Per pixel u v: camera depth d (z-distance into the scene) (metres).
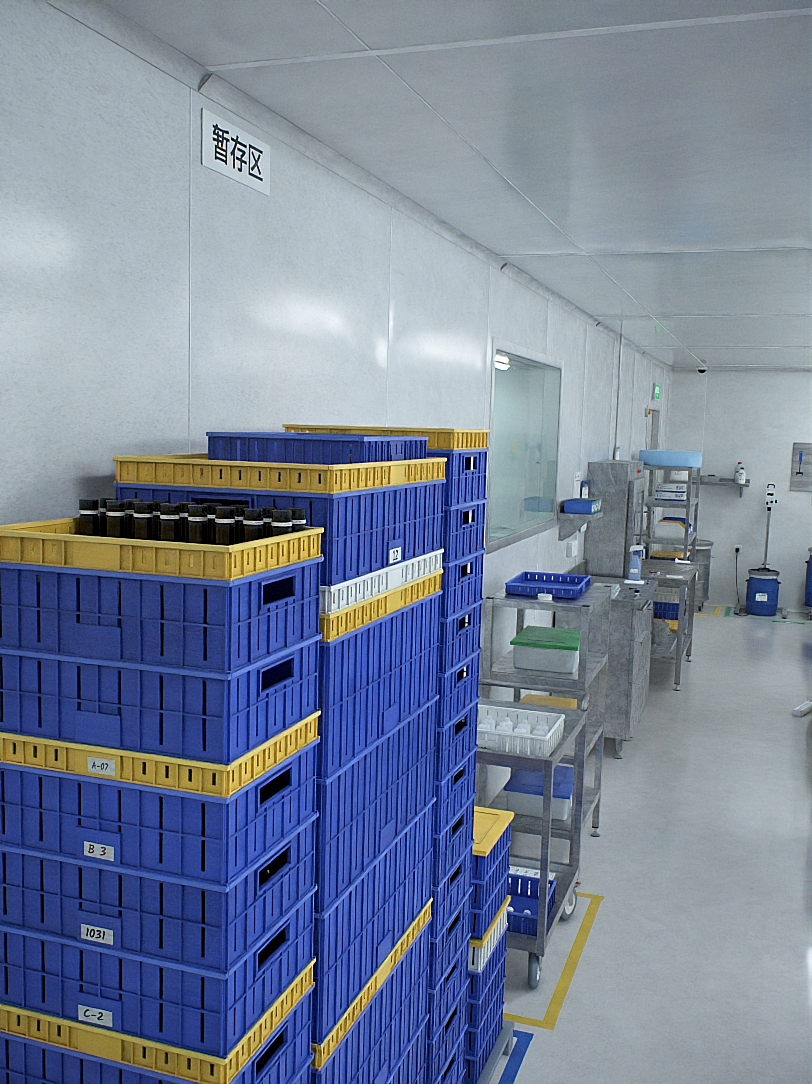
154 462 1.738
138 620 1.394
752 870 4.455
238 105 2.242
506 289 4.501
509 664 4.424
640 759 5.922
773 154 2.576
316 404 2.734
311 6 1.739
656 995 3.445
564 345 5.768
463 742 2.478
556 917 3.546
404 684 2.054
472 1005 2.821
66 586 1.430
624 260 4.236
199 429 2.191
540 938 3.358
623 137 2.462
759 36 1.815
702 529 11.308
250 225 2.340
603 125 2.370
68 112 1.734
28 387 1.684
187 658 1.380
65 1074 1.518
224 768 1.371
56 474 1.764
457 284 3.828
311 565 1.594
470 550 2.426
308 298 2.647
